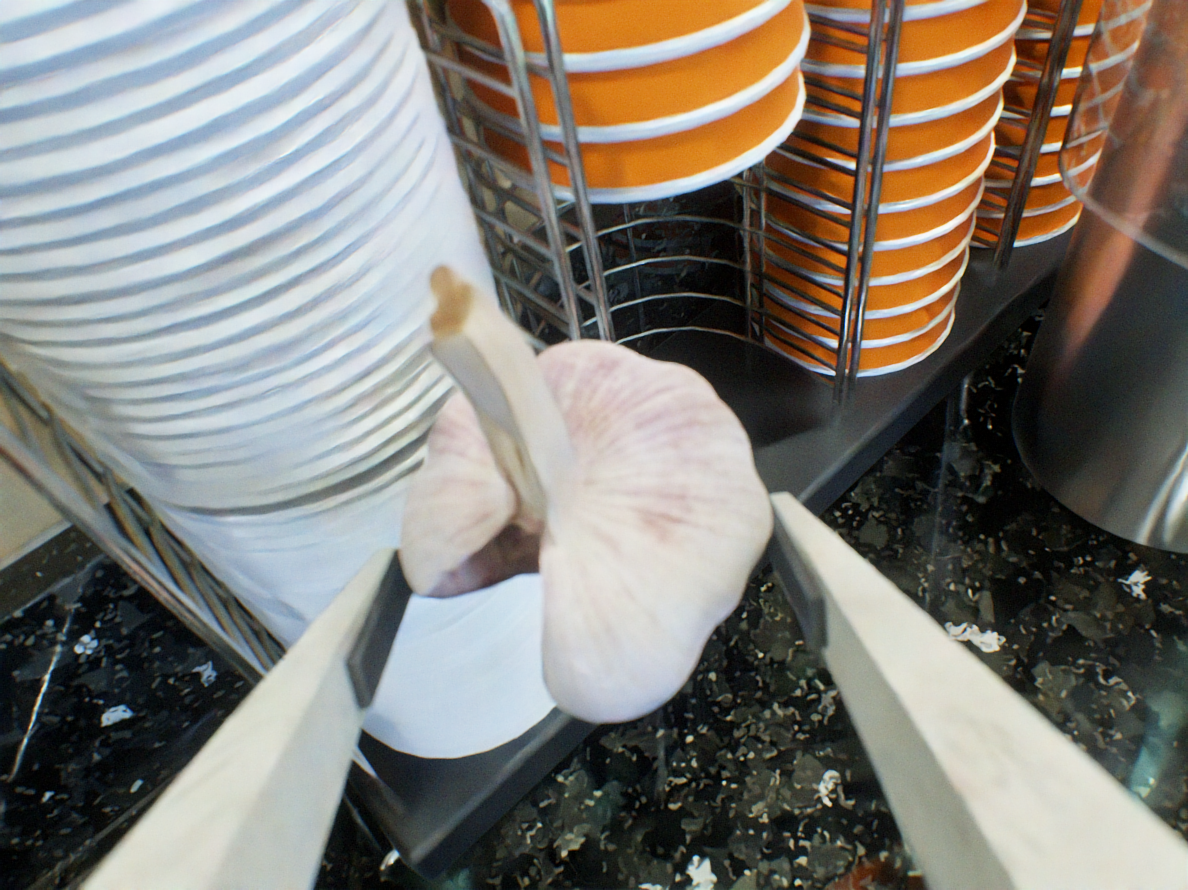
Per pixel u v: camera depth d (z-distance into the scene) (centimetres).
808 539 11.6
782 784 25.2
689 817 24.9
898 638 8.9
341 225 11.8
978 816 6.4
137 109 9.3
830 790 24.9
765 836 24.3
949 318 31.6
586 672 10.8
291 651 10.5
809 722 26.3
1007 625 27.4
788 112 18.2
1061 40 25.8
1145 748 24.3
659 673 11.0
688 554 11.0
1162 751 24.2
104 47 8.9
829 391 30.8
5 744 23.1
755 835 24.4
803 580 10.9
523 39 15.6
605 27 15.0
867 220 23.6
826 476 28.3
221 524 15.0
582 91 16.0
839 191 25.4
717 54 15.8
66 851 26.7
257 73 10.0
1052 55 26.0
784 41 16.7
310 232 11.4
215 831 7.4
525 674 22.3
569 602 10.5
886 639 8.9
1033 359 30.1
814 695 26.8
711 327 34.0
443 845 22.7
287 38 10.0
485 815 23.6
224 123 10.0
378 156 11.8
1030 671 26.3
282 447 13.4
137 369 11.8
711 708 27.0
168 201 10.2
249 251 11.1
